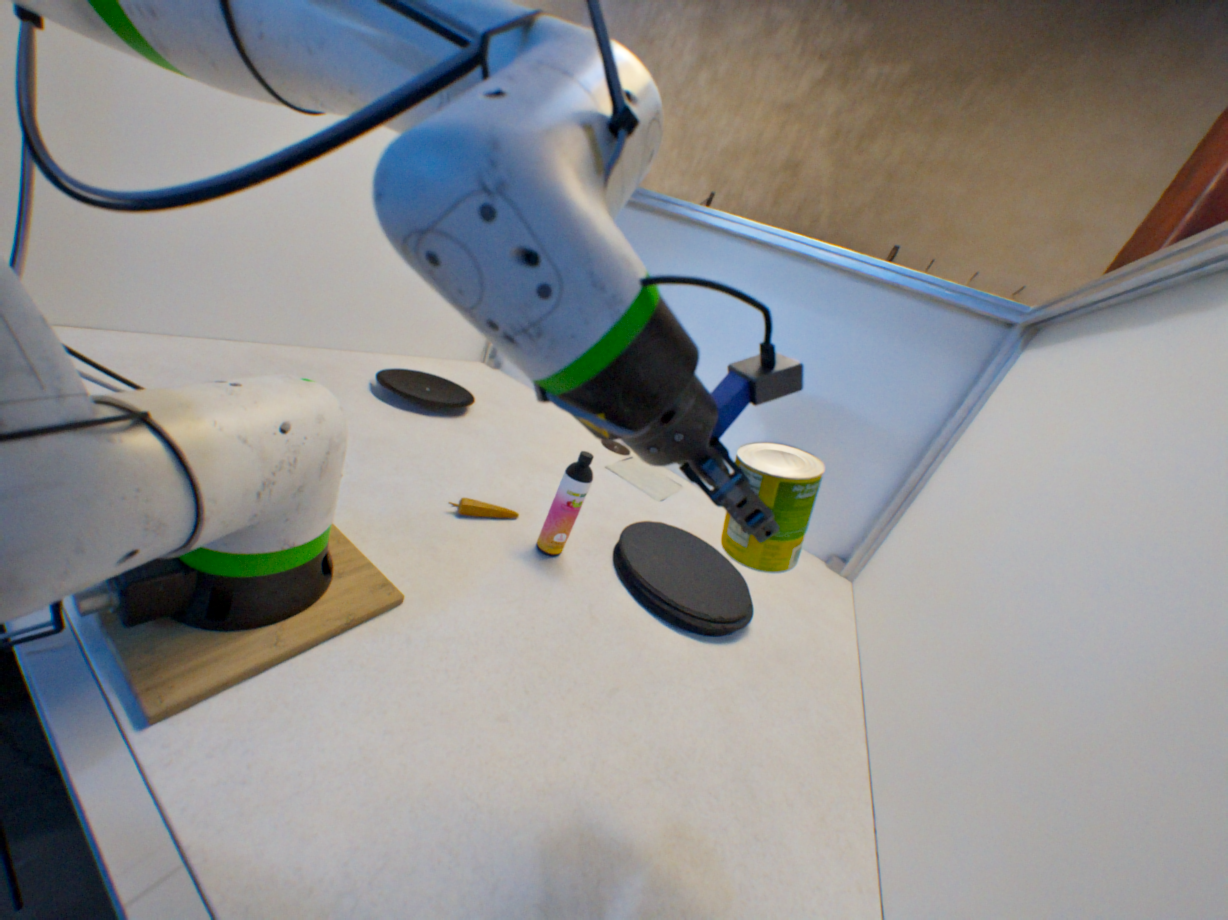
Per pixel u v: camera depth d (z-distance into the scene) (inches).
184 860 11.46
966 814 15.99
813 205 73.64
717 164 80.32
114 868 10.76
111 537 10.33
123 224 31.91
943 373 42.07
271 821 12.62
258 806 12.80
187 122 32.00
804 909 16.06
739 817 18.34
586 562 31.01
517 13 9.80
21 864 27.96
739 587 33.31
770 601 36.35
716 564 35.27
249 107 34.31
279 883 11.59
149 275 34.38
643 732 20.28
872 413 45.48
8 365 8.86
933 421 42.97
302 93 11.95
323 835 12.80
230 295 39.35
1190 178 47.96
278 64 11.22
